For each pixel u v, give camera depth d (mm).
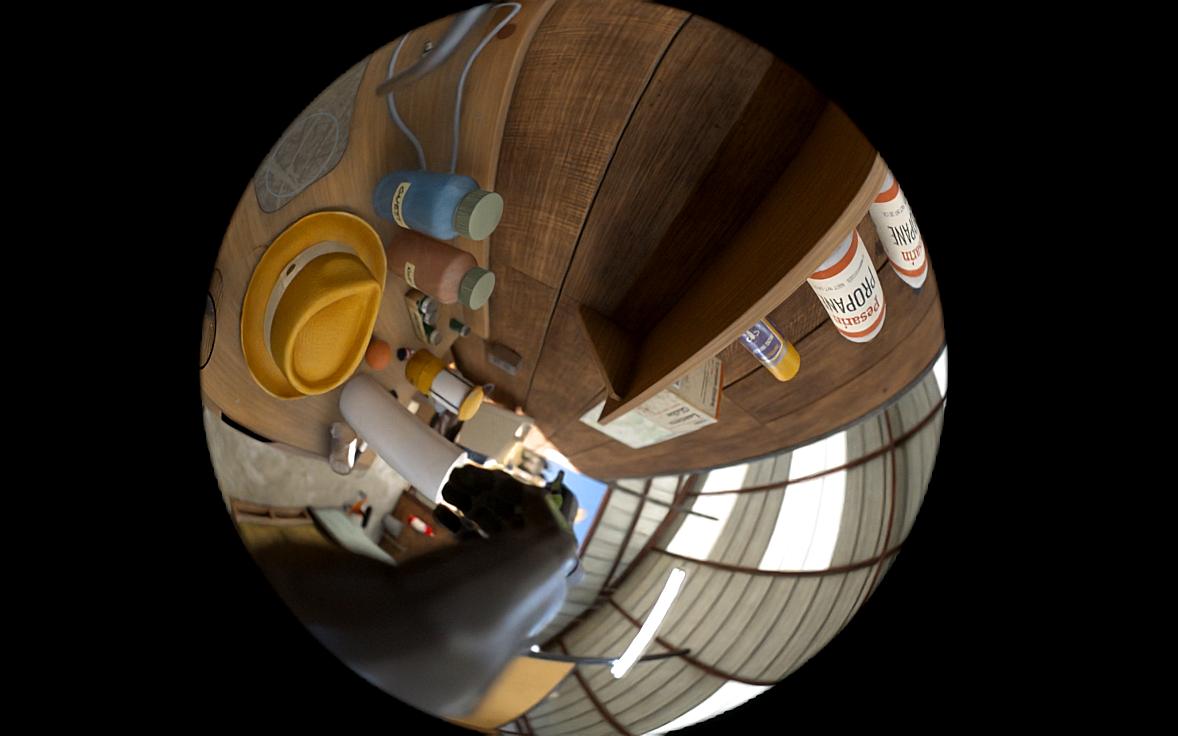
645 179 228
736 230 222
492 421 997
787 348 220
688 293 330
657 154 189
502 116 177
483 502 110
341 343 173
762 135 89
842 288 89
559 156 237
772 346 222
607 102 143
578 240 369
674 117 133
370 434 277
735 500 2450
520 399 1113
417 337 478
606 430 965
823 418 344
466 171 269
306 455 184
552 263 419
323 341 141
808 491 1320
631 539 3003
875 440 637
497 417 1013
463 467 98
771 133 77
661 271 339
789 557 909
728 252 233
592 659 655
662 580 2115
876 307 61
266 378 85
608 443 1099
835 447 1270
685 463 934
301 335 110
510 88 131
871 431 753
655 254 319
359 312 194
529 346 694
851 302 87
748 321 166
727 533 2024
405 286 354
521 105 165
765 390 408
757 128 85
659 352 342
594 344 431
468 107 154
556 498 428
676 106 117
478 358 945
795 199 97
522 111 175
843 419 294
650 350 391
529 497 92
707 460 821
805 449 1795
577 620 2020
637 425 808
